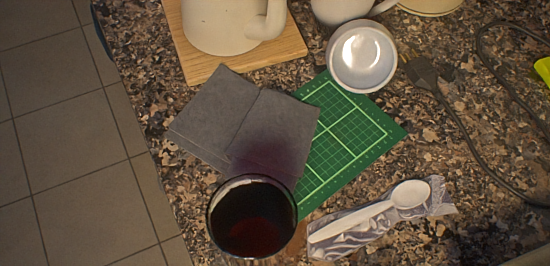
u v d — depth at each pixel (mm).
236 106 623
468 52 675
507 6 718
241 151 575
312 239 539
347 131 608
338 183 574
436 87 627
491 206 565
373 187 575
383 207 551
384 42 630
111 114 1685
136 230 1485
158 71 655
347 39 638
